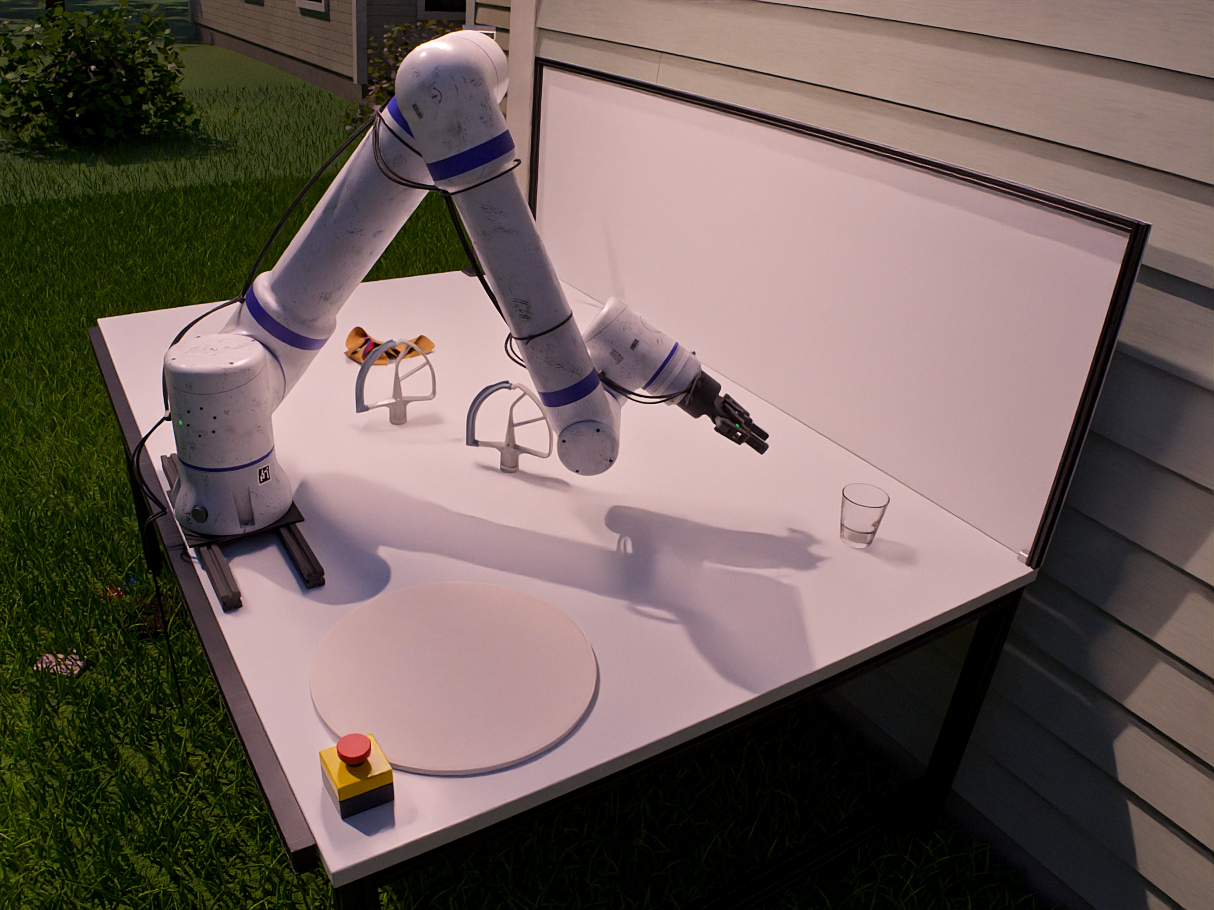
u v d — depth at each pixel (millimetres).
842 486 1893
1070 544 1718
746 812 2111
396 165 1428
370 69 8496
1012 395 1660
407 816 1101
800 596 1555
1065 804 1824
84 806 1885
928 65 1755
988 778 1994
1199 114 1360
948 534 1761
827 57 1956
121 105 7892
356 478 1777
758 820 2090
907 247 1788
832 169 1904
